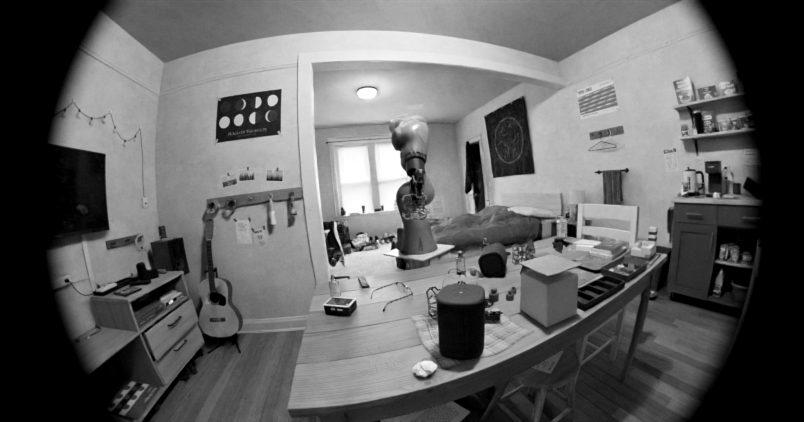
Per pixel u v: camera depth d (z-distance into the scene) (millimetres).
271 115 1776
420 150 942
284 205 1840
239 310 1751
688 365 570
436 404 452
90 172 712
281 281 1847
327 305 739
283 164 1825
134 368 692
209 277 1515
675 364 640
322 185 5170
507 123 3861
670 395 493
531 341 478
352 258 4234
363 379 431
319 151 5123
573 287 526
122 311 699
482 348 472
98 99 735
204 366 1179
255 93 1726
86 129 673
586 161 2471
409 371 450
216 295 1580
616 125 1962
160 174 1519
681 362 623
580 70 2239
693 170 1072
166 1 810
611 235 1034
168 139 1525
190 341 1179
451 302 465
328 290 961
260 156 1773
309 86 1824
